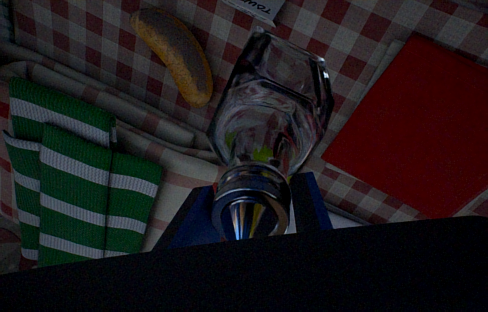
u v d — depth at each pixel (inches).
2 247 27.15
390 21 14.95
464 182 17.53
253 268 2.13
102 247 21.47
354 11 15.12
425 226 2.25
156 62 19.20
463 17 14.24
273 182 4.45
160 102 20.55
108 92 20.56
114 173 18.00
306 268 2.05
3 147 20.00
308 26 15.94
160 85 19.92
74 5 18.82
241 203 4.24
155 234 21.96
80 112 16.54
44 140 17.70
